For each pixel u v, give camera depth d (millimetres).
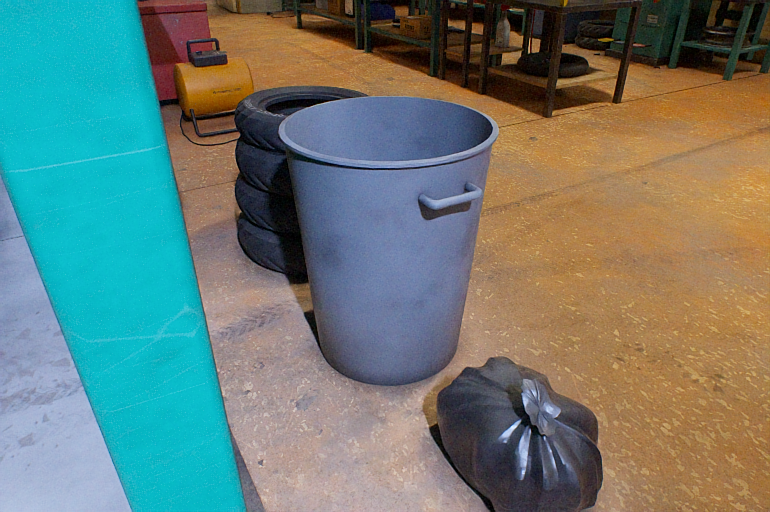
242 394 1223
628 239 1825
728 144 2618
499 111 3092
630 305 1508
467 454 981
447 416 1017
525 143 2635
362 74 3873
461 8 6884
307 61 4251
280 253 1580
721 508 981
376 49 4662
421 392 1227
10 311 1489
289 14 6539
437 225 1020
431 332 1177
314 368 1295
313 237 1090
